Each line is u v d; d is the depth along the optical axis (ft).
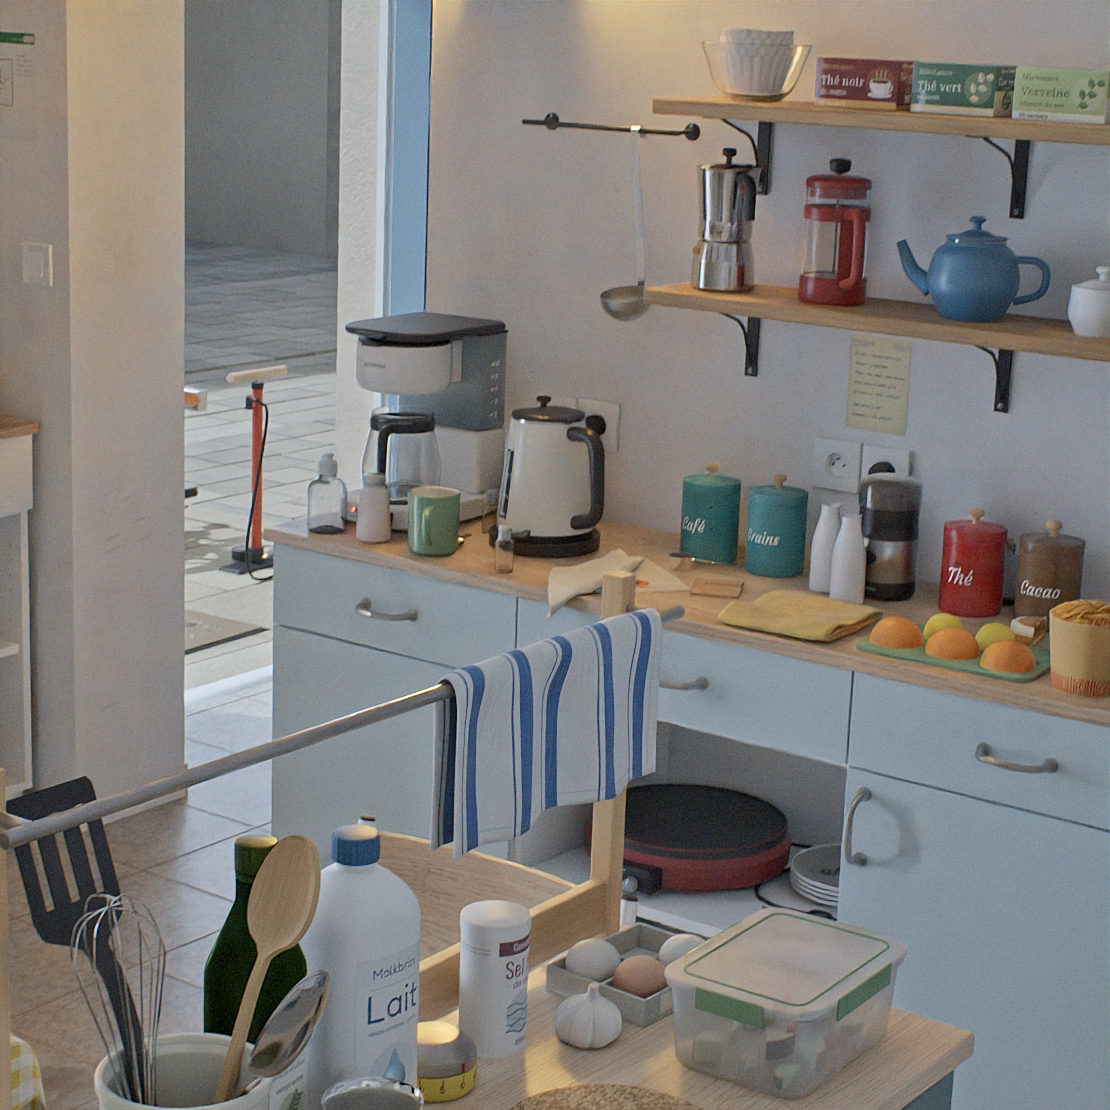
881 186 11.688
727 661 10.927
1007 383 11.437
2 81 15.382
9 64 15.315
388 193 20.423
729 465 12.503
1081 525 11.351
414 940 5.616
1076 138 10.326
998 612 11.266
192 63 52.902
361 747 12.420
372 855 5.566
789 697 10.755
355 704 12.394
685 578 11.771
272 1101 5.365
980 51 11.252
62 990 13.705
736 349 12.355
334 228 51.121
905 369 11.776
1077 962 10.100
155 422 16.169
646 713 6.659
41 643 16.100
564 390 13.073
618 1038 6.393
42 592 16.005
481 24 12.992
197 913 14.910
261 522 23.736
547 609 11.514
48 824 4.850
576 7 12.596
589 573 11.572
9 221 15.576
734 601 11.024
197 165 53.339
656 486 12.809
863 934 6.469
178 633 16.704
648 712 6.665
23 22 15.176
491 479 12.942
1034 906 10.180
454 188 13.297
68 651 15.946
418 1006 5.698
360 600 12.247
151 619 16.459
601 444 11.919
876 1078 6.211
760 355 12.273
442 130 13.279
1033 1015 10.273
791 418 12.224
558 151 12.825
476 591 11.766
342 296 21.078
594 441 11.910
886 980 6.287
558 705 6.341
